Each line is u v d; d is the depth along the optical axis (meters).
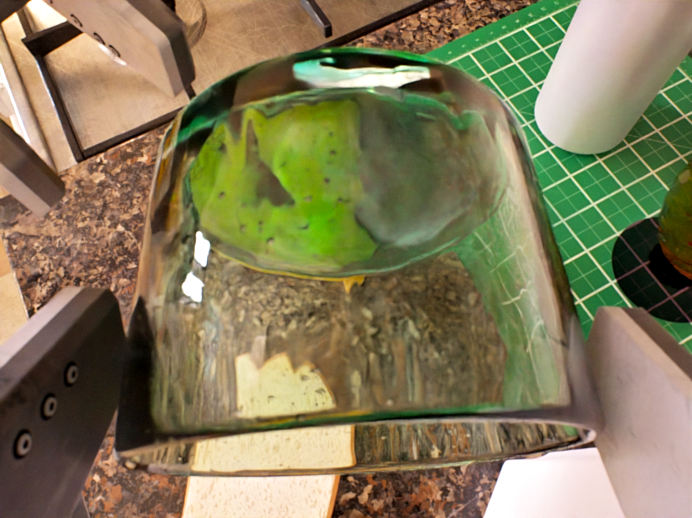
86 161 0.401
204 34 0.510
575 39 0.314
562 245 0.359
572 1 0.440
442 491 0.307
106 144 0.445
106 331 0.090
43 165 0.109
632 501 0.083
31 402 0.069
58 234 0.378
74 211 0.385
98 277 0.365
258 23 0.513
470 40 0.428
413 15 0.444
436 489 0.307
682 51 0.290
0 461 0.063
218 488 0.297
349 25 0.508
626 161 0.381
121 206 0.385
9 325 1.303
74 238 0.377
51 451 0.074
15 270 0.369
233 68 0.493
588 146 0.366
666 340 0.085
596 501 0.181
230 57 0.498
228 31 0.510
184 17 0.516
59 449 0.076
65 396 0.077
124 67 0.498
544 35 0.427
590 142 0.362
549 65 0.416
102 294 0.092
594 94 0.324
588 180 0.376
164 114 0.455
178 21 0.114
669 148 0.384
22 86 0.487
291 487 0.296
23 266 0.370
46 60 0.492
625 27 0.279
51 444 0.074
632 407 0.084
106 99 0.485
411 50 0.430
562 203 0.370
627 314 0.092
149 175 0.394
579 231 0.362
